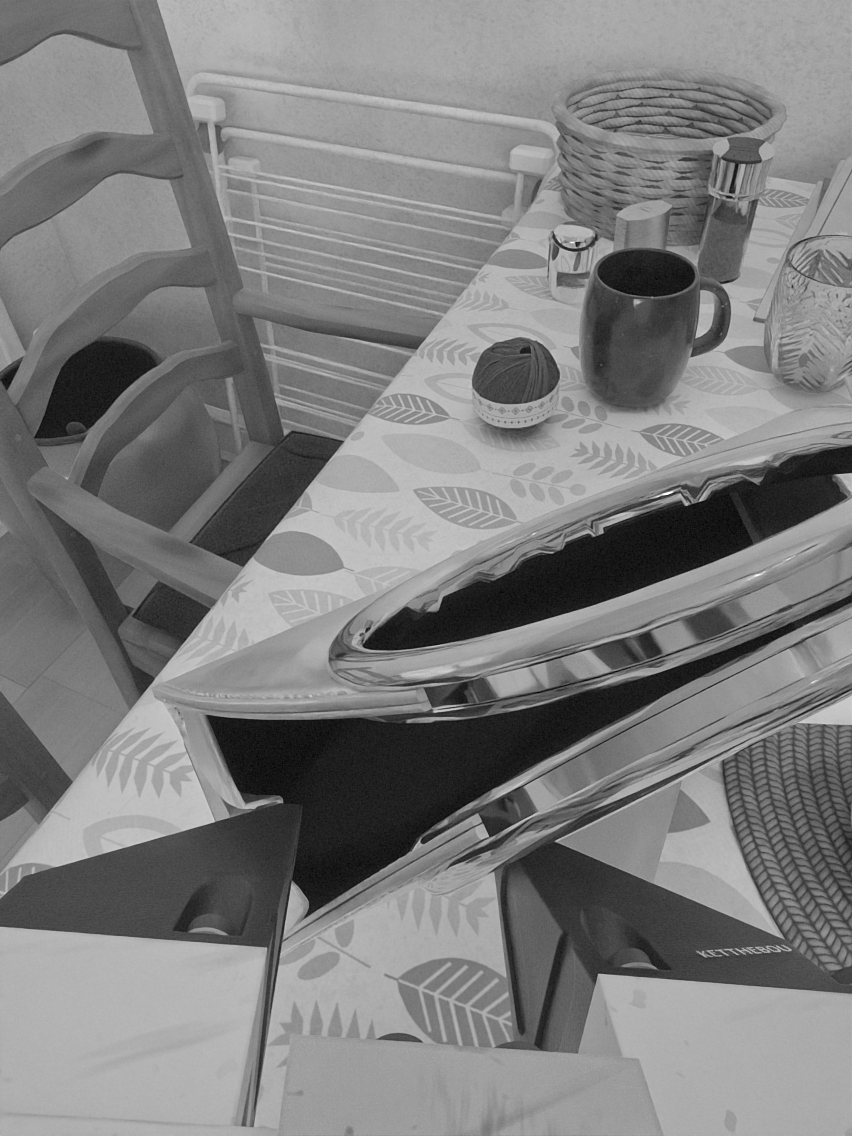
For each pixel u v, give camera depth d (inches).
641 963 3.88
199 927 3.76
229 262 40.20
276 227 51.03
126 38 32.80
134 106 53.60
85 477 35.86
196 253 38.88
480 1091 2.51
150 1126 2.68
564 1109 2.50
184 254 38.35
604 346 24.58
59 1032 2.99
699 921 4.59
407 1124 2.38
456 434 25.87
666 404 26.55
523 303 30.76
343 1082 2.48
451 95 43.82
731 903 16.11
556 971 4.33
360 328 40.14
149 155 35.20
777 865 16.39
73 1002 3.12
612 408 26.52
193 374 40.89
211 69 49.26
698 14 36.50
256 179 50.68
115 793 18.09
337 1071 2.51
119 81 52.82
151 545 30.62
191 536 42.40
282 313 40.87
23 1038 2.95
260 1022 3.68
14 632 61.28
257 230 54.40
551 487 24.18
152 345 69.05
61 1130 2.63
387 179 48.84
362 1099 2.43
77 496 32.11
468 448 25.44
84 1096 2.79
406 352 51.85
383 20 42.82
